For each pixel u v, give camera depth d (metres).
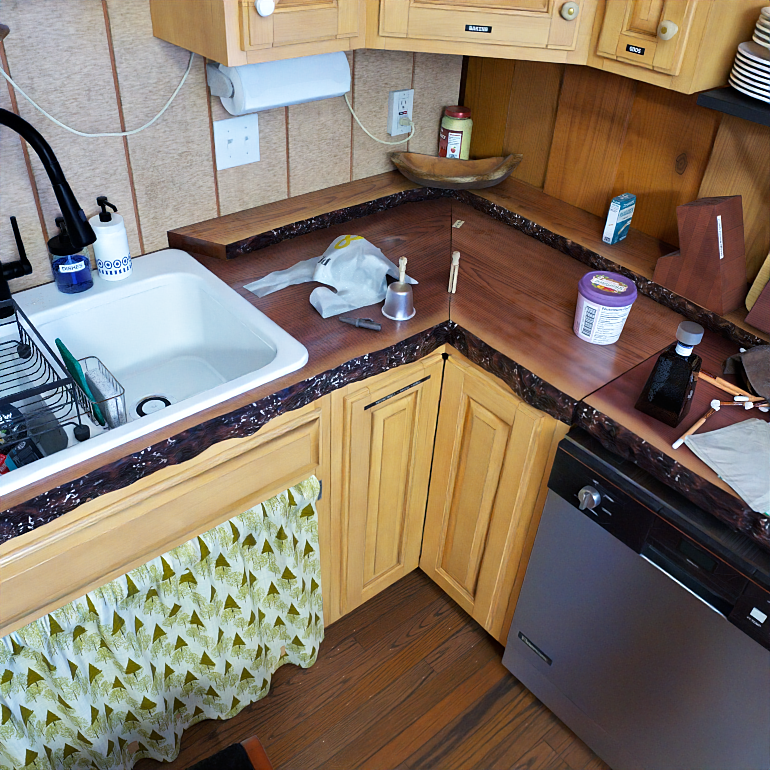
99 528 1.115
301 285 1.538
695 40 1.173
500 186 1.941
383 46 1.367
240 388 1.227
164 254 1.600
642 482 1.201
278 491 1.393
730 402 1.255
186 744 1.652
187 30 1.279
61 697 1.243
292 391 1.260
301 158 1.780
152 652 1.397
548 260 1.687
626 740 1.458
